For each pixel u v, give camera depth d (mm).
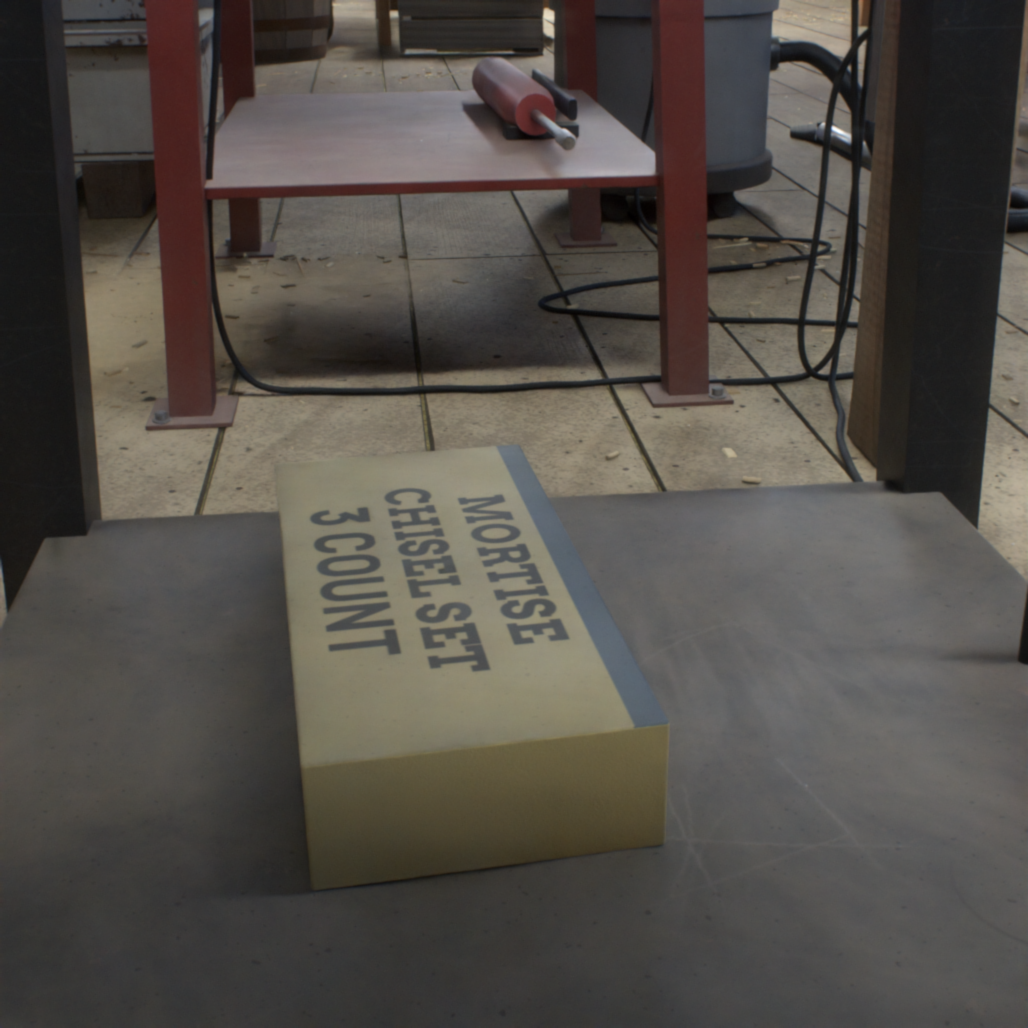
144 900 416
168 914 410
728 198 2139
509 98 1508
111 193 2167
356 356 1517
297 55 4265
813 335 1577
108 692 526
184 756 486
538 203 2265
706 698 518
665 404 1352
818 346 1538
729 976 385
